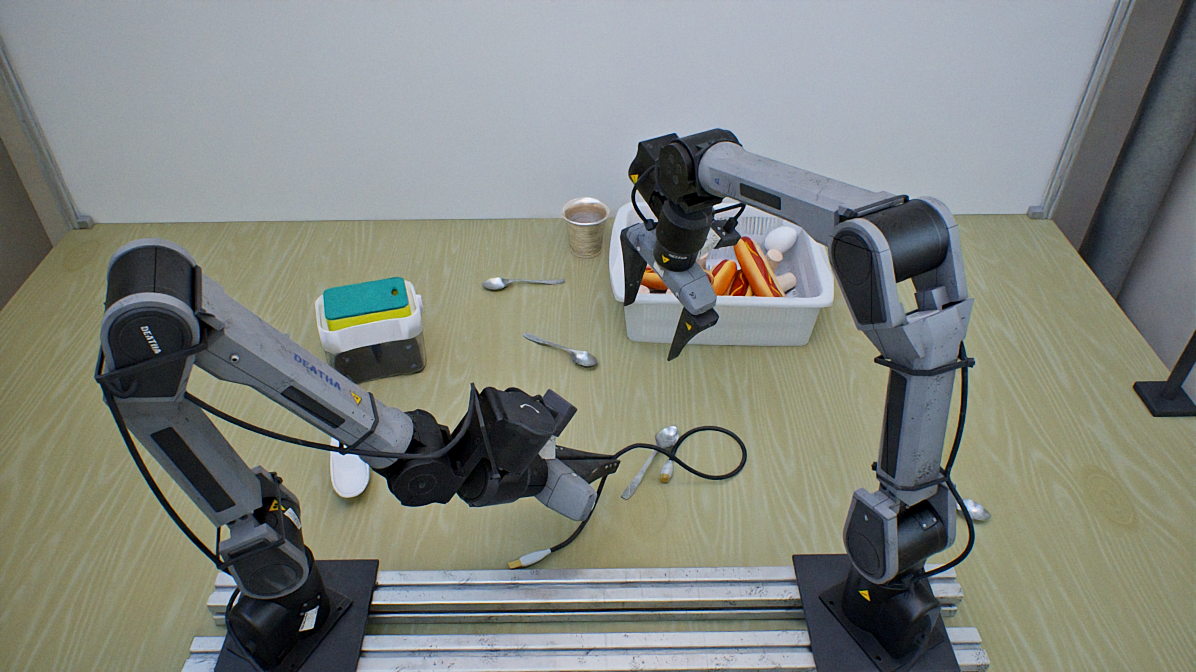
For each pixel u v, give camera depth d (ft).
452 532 3.337
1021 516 3.378
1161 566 3.194
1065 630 2.996
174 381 2.011
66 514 3.410
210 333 2.056
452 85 4.541
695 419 3.798
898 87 4.571
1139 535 3.303
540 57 4.449
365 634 3.003
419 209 5.021
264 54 4.423
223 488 2.337
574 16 4.316
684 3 4.280
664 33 4.376
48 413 3.847
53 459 3.635
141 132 4.691
